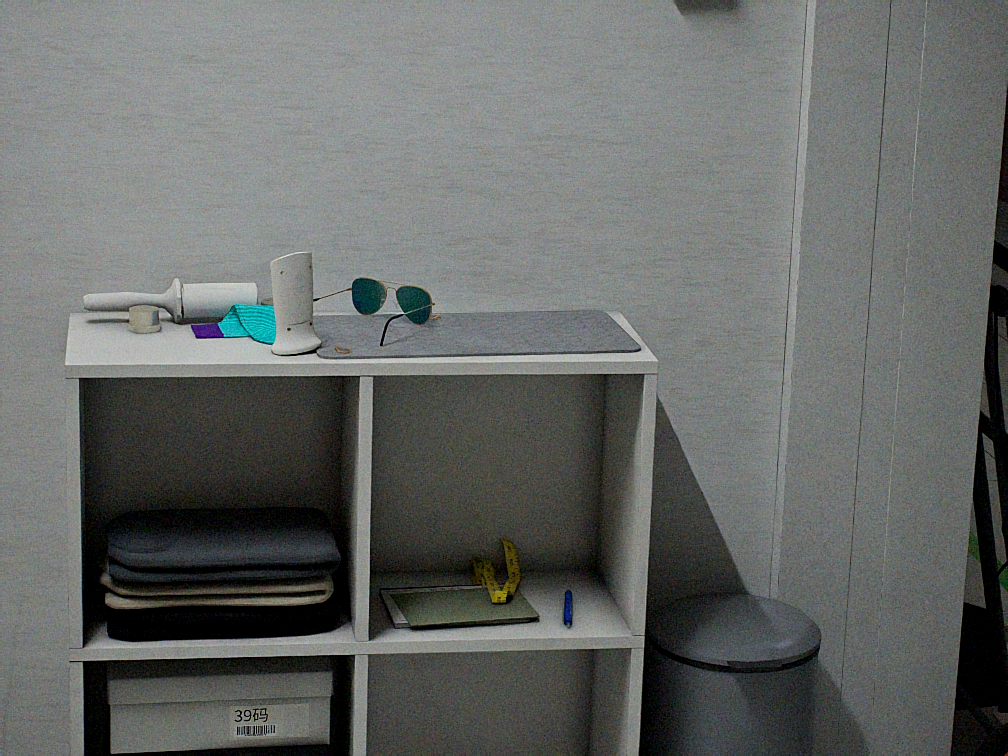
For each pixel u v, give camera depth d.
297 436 3.554
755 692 3.494
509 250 3.534
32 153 3.402
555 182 3.517
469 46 3.449
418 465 3.591
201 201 3.453
